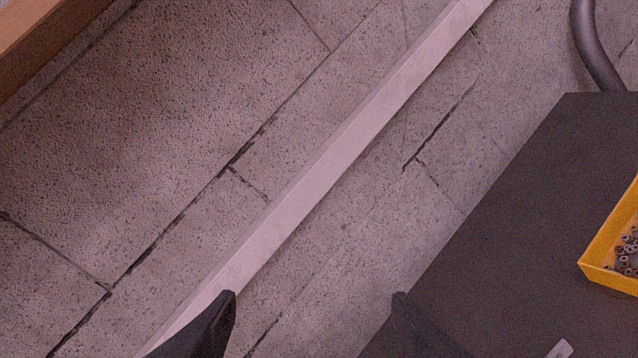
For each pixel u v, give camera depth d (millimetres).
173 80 587
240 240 645
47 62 519
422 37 716
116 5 550
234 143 632
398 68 693
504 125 834
